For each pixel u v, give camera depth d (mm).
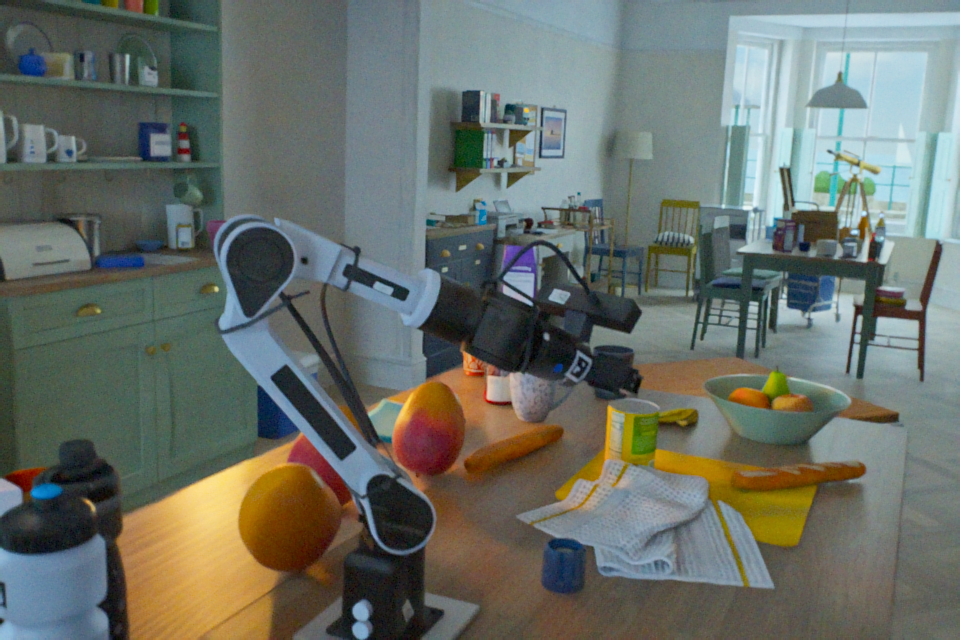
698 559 1139
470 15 6386
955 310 8797
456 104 6352
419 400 1377
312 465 1197
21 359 2943
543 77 7681
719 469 1464
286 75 4672
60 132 3485
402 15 4943
